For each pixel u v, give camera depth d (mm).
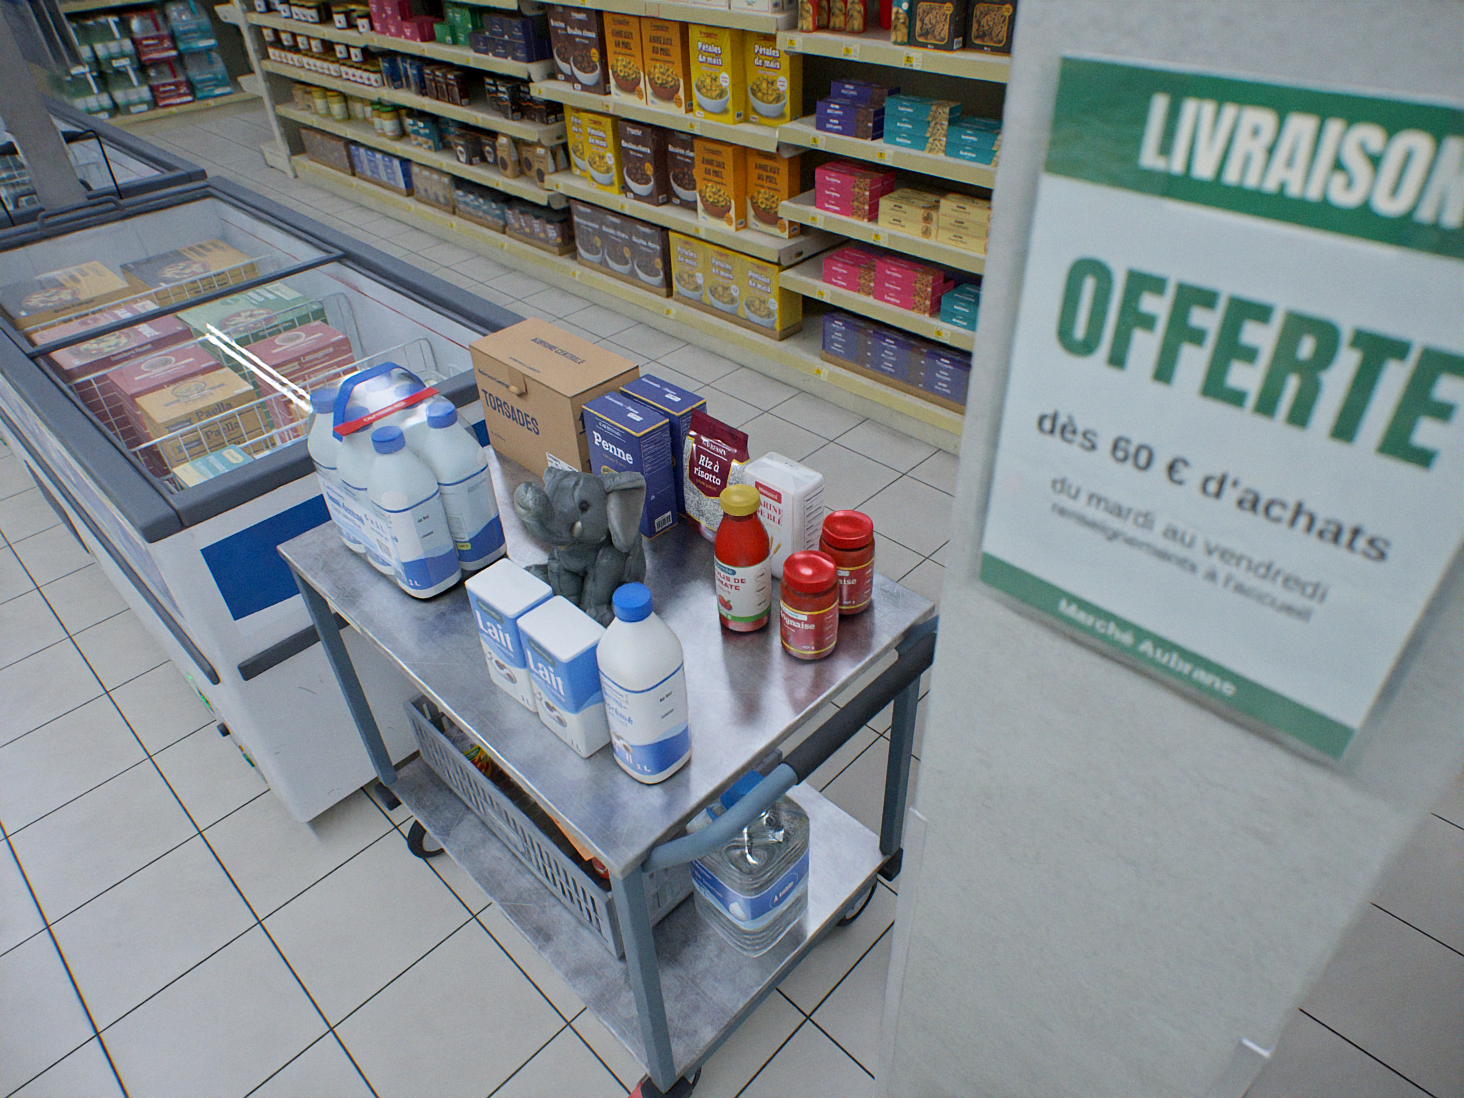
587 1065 1615
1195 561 473
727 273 3508
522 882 1651
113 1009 1721
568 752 1135
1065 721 636
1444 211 337
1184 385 435
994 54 2454
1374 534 406
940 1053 993
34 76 6655
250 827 2027
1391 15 347
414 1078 1608
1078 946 740
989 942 827
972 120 2610
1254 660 476
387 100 4663
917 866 850
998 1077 928
